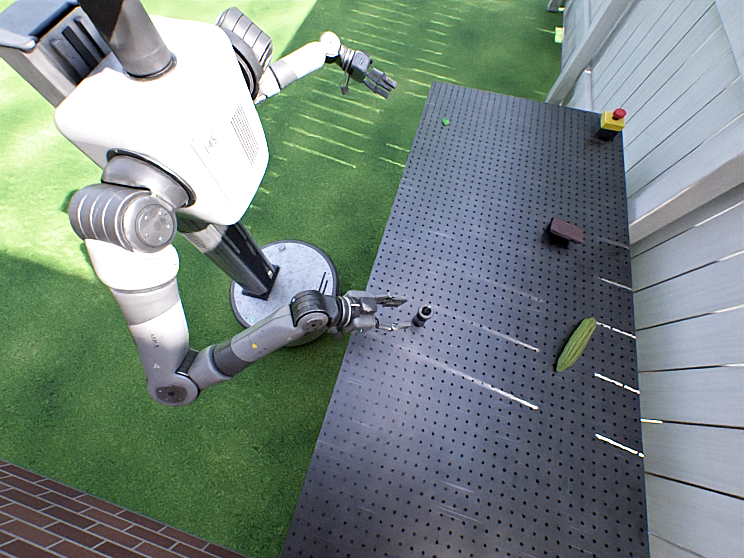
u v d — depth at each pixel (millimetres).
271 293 1309
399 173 1917
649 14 1373
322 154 1980
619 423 691
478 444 673
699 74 1008
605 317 792
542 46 2464
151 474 1256
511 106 1120
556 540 605
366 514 621
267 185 1874
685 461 739
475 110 1110
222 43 468
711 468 683
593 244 882
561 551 598
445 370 737
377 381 726
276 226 1753
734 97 864
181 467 1267
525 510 624
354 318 567
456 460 660
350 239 1719
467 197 949
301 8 2680
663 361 863
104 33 371
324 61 936
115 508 1186
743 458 633
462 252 870
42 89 439
